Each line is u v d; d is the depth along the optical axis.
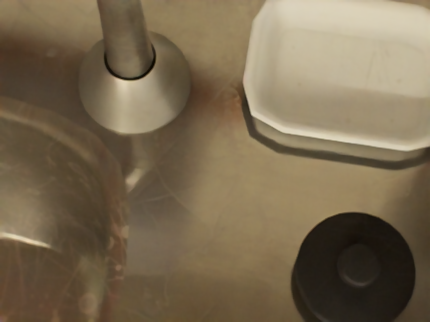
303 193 0.486
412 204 0.486
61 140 0.494
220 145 0.492
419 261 0.476
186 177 0.486
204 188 0.484
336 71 0.507
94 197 0.533
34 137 0.506
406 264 0.457
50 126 0.494
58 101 0.496
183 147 0.491
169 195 0.482
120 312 0.462
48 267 0.646
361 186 0.488
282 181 0.487
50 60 0.504
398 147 0.476
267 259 0.473
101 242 0.610
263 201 0.483
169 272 0.469
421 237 0.481
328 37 0.513
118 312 0.461
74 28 0.511
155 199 0.481
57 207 0.611
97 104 0.485
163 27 0.513
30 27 0.510
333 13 0.509
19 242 0.649
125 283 0.466
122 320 0.460
